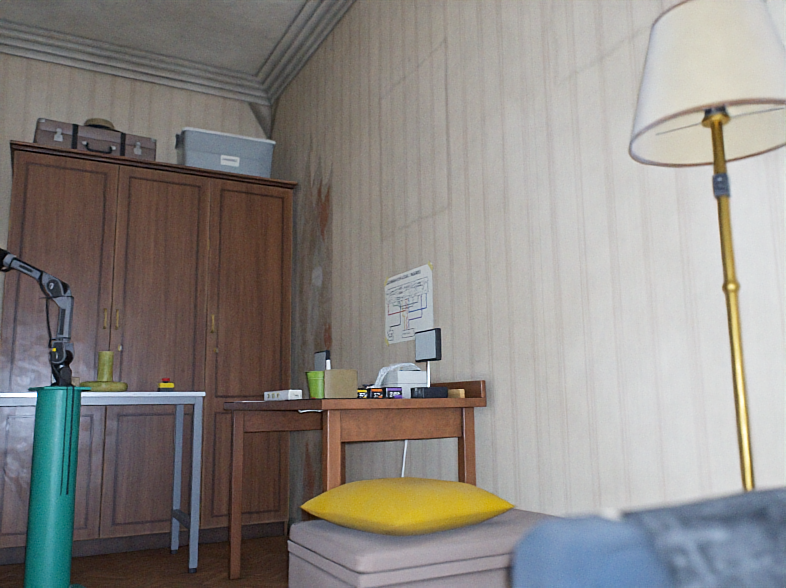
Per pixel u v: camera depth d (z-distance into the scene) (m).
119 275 3.679
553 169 2.151
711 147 1.545
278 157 4.704
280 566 3.166
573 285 2.037
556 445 2.059
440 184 2.758
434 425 2.277
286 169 4.531
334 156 3.791
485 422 2.385
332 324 3.664
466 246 2.562
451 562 1.601
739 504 0.794
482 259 2.464
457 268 2.607
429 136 2.862
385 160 3.219
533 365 2.177
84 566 3.223
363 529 1.684
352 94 3.621
